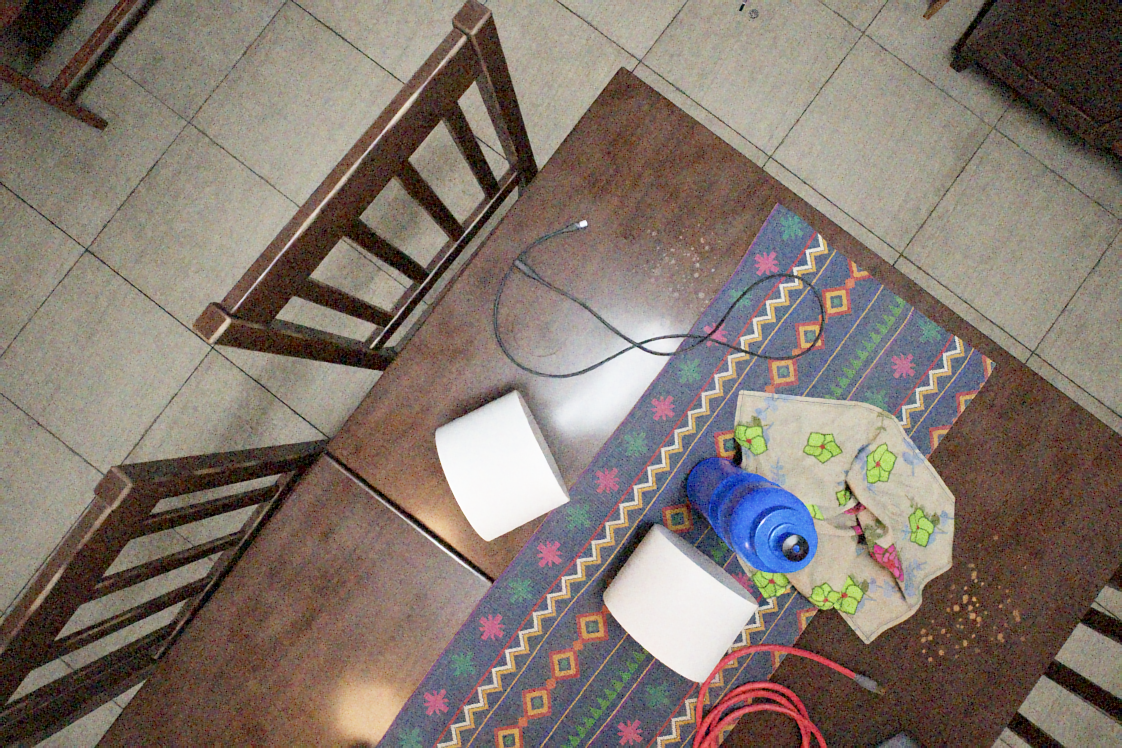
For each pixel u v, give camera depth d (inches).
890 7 60.79
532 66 60.47
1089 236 59.62
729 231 29.83
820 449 28.82
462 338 29.57
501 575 28.89
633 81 30.20
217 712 28.68
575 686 28.68
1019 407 29.40
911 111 60.25
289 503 29.17
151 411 58.76
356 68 60.46
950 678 28.76
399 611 28.92
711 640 23.97
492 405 25.99
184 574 57.99
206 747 28.60
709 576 23.88
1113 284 59.39
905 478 29.07
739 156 30.02
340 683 28.75
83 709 31.08
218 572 36.25
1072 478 29.23
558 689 28.67
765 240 29.65
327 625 28.88
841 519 28.61
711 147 30.04
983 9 60.78
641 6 60.78
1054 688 57.45
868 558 28.90
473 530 29.11
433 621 28.89
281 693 28.73
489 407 25.93
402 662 28.80
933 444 29.20
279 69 60.46
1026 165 59.97
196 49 60.55
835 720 28.66
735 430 29.16
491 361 29.51
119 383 58.89
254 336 24.91
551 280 29.71
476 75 25.99
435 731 28.53
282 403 58.80
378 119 23.48
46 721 29.03
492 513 24.37
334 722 28.66
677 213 29.87
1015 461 29.27
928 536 28.85
